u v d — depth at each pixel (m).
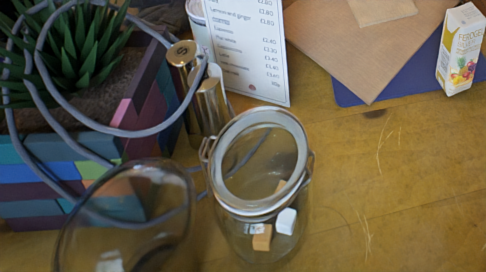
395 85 0.506
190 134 0.416
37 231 0.359
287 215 0.360
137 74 0.357
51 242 0.353
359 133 0.454
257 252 0.351
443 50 0.477
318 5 0.620
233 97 0.485
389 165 0.425
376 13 0.603
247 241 0.360
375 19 0.591
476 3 2.007
